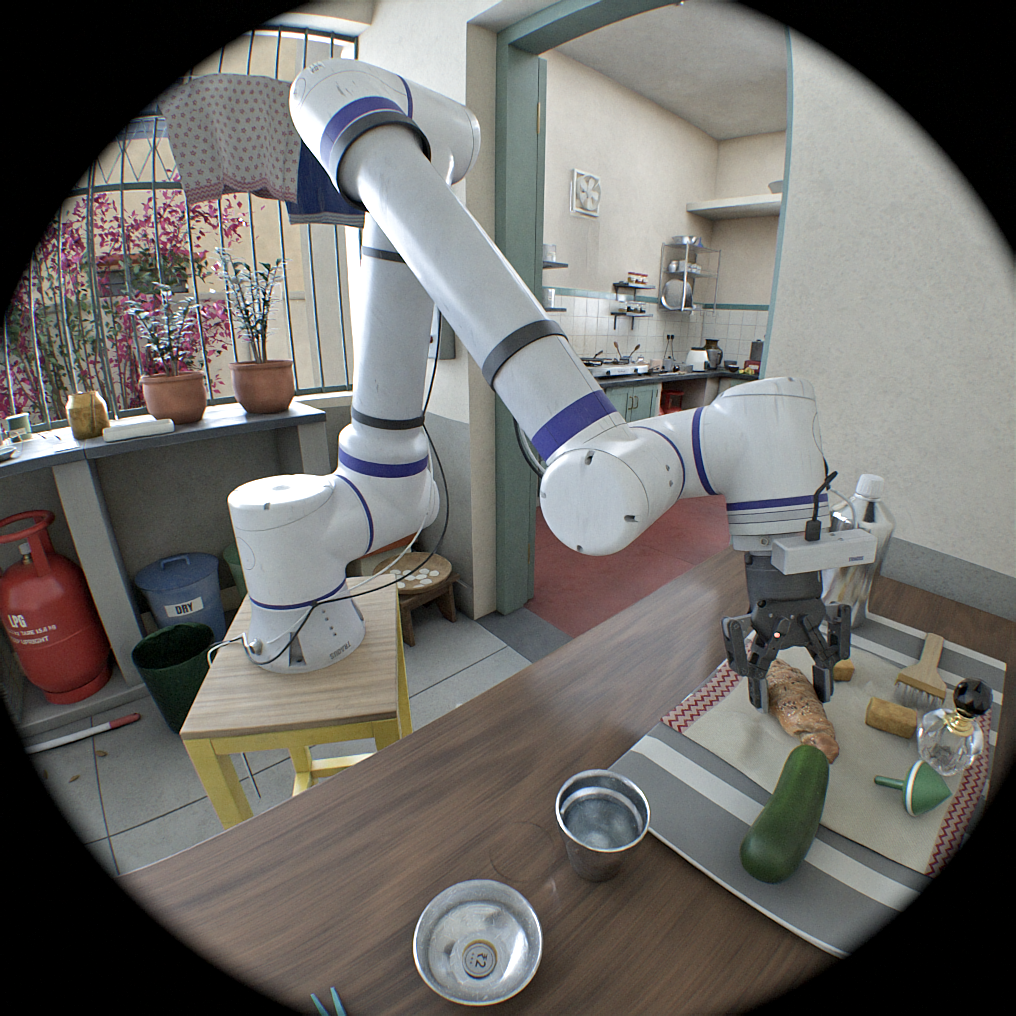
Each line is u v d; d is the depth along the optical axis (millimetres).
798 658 591
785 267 858
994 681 525
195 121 961
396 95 517
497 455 1856
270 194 1158
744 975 275
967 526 732
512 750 476
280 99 1070
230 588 1963
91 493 1292
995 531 699
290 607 727
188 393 1482
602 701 542
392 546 2070
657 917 323
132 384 3490
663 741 474
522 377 438
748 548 471
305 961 282
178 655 1492
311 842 373
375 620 893
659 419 533
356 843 375
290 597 721
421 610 2115
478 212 1515
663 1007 260
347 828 388
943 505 755
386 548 2053
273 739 656
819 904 310
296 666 744
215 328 3752
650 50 2846
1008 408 647
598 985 278
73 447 1222
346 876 348
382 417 770
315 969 277
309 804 407
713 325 5029
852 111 684
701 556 2655
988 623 665
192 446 1720
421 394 798
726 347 4985
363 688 724
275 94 1055
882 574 857
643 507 392
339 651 779
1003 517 685
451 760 462
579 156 3368
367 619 896
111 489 1567
